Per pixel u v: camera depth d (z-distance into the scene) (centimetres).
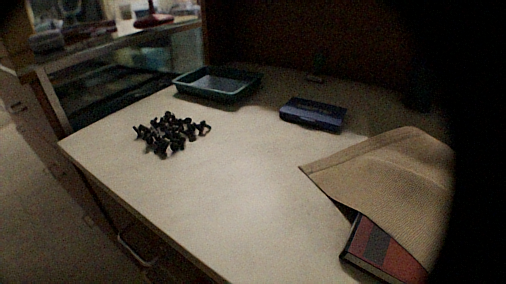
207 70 59.1
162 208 25.8
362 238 18.6
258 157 31.5
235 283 18.6
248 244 21.3
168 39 163.3
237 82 52.8
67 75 105.7
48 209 129.3
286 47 58.2
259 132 36.5
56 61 39.1
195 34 224.3
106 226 76.3
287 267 19.2
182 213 25.0
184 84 49.0
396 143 27.0
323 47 52.1
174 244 23.2
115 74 96.3
